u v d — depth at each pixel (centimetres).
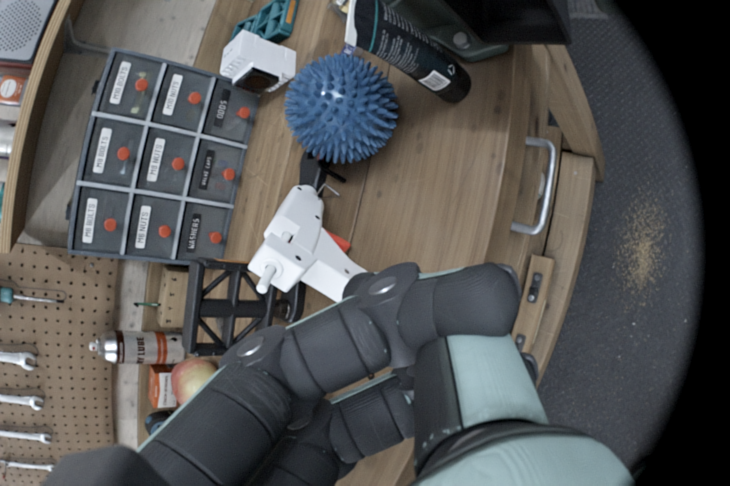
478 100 24.6
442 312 8.1
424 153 28.8
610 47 67.8
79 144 53.7
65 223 55.7
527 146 32.9
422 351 8.6
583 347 78.8
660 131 58.3
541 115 34.5
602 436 66.6
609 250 75.2
